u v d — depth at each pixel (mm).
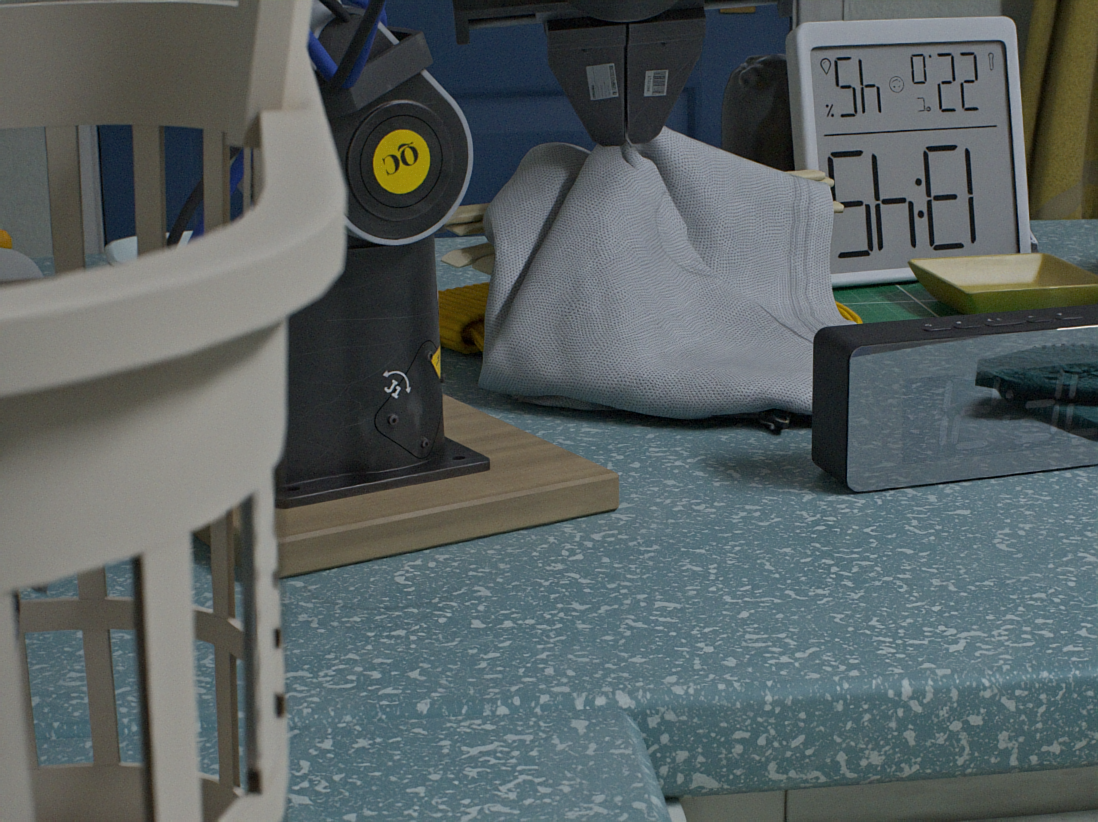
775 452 928
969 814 738
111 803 578
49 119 530
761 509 855
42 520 213
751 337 1011
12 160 2434
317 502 812
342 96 761
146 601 227
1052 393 889
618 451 930
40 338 200
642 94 1002
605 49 975
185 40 517
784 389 951
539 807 605
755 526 835
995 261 1211
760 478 893
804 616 744
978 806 737
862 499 866
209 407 230
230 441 236
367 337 819
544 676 694
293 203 246
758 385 950
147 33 521
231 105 324
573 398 976
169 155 2475
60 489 214
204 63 514
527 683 689
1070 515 847
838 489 879
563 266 996
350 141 779
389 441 834
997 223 1251
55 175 534
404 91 787
